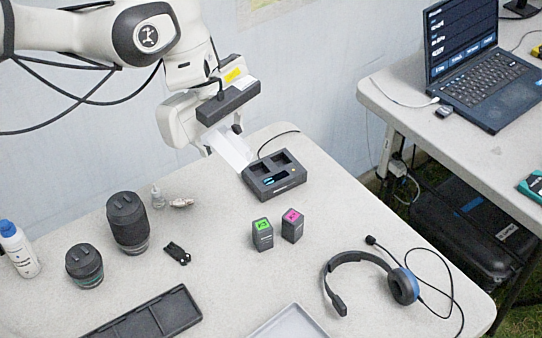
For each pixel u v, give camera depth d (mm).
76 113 1239
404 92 1609
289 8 1432
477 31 1630
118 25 768
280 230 1270
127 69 1249
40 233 1395
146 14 777
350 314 1118
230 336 1091
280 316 1108
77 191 1383
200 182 1381
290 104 1679
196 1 847
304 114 1754
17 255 1132
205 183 1378
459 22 1565
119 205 1126
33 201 1319
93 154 1339
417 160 2434
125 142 1375
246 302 1142
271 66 1526
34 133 1207
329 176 1385
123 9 774
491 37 1682
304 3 1455
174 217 1304
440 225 1961
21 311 1141
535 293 1957
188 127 908
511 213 1332
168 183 1381
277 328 1095
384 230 1263
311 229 1270
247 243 1246
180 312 1123
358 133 2025
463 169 1403
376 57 1801
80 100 772
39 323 1122
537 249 1508
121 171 1427
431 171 2401
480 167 1394
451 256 1988
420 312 1119
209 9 1284
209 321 1115
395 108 1561
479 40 1650
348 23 1613
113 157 1381
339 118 1889
